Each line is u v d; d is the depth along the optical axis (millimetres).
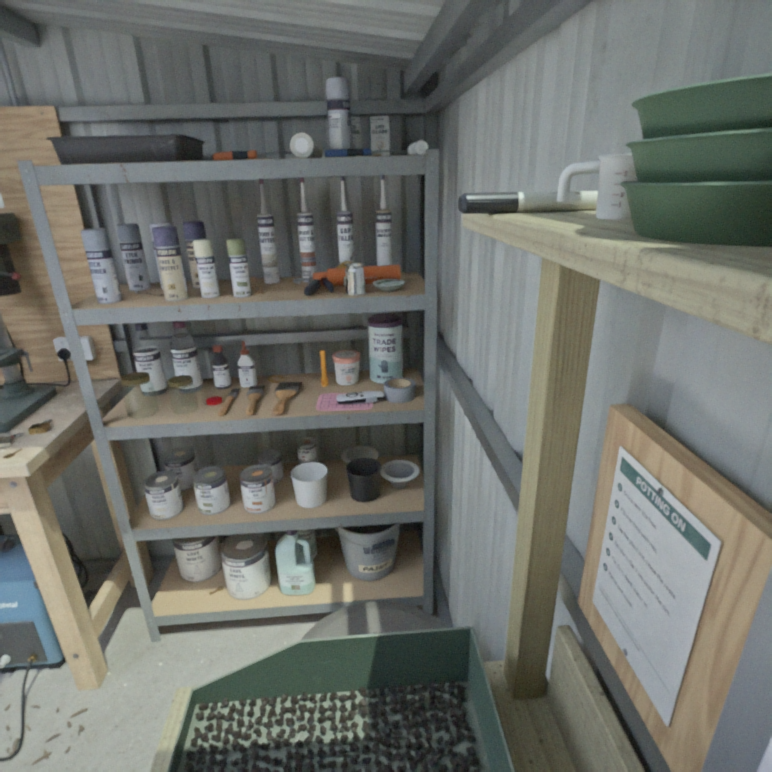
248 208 1693
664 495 441
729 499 374
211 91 1563
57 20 1418
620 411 517
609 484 543
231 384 1774
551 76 758
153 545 2185
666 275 191
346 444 2066
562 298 491
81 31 1485
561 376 523
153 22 1352
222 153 1385
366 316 1865
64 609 1531
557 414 540
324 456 2078
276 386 1764
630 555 502
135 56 1509
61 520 2105
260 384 1786
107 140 1257
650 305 524
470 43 1170
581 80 647
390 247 1626
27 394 1641
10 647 1671
